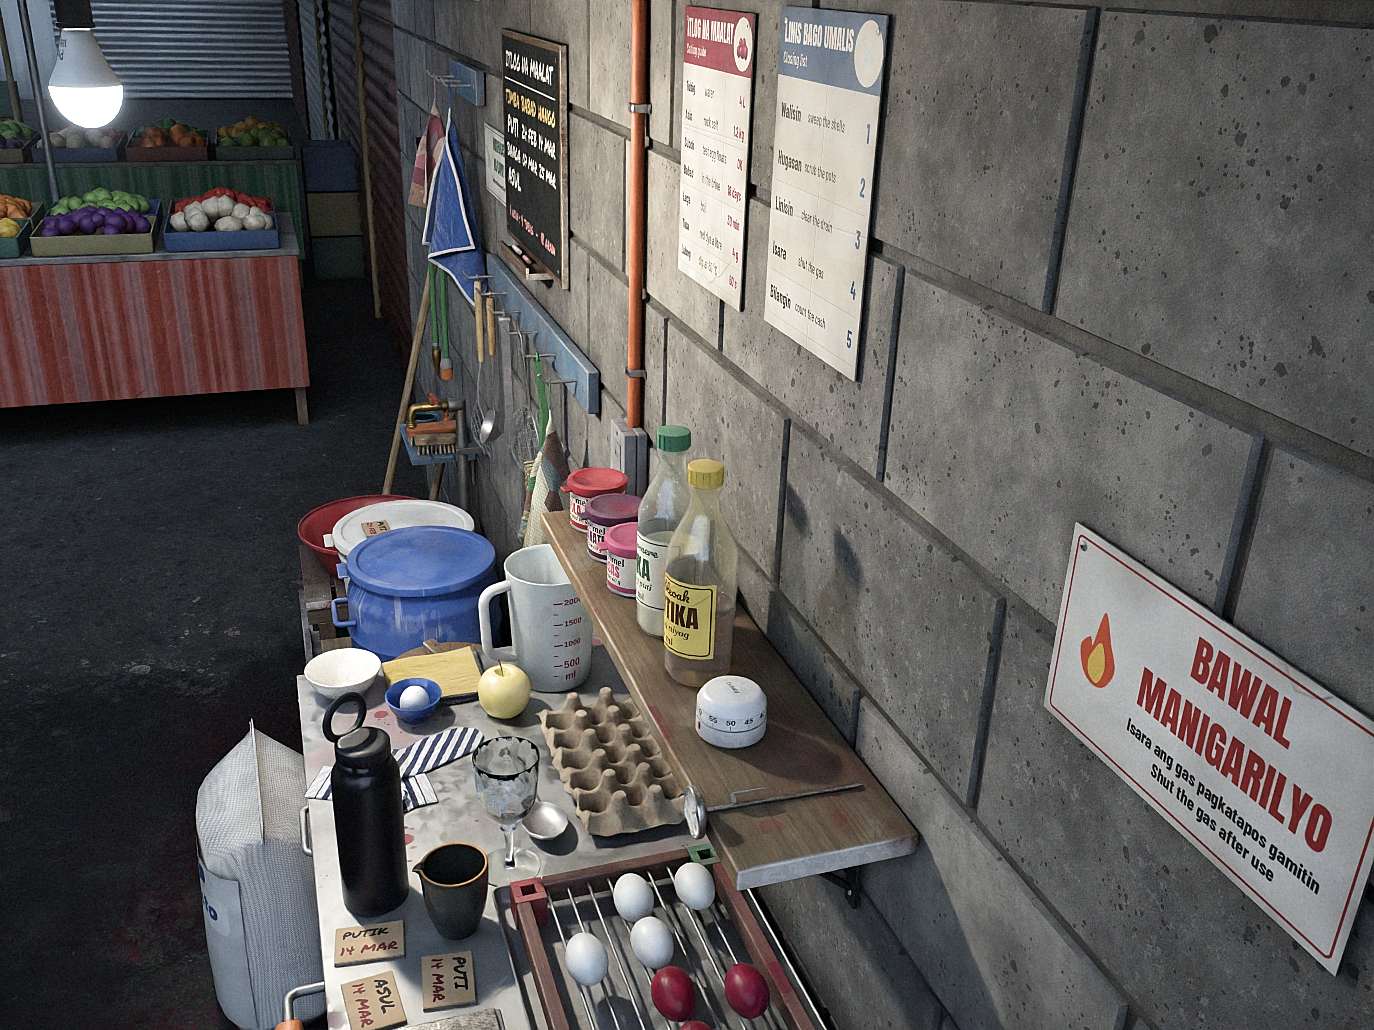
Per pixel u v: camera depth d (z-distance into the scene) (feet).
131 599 12.210
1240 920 2.262
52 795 9.355
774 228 3.942
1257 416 2.116
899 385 3.291
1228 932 2.297
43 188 21.547
